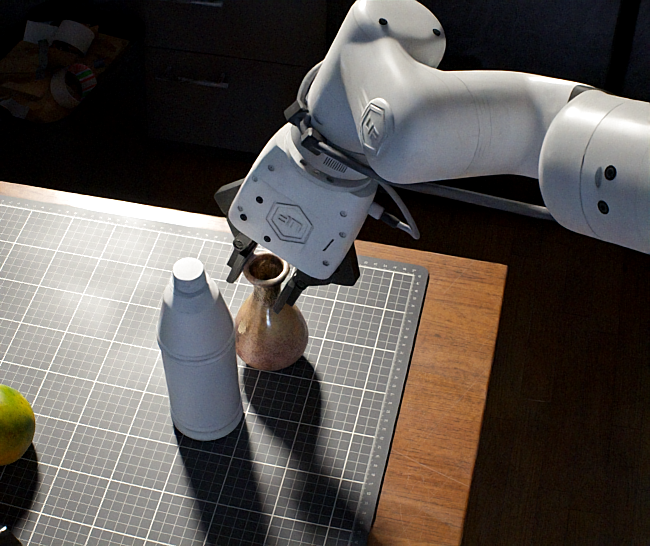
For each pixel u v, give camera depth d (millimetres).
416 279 1150
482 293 1141
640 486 2185
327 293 1137
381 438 1022
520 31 2217
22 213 1211
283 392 1056
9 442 961
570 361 2397
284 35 2400
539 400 2330
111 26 2427
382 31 772
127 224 1200
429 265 1166
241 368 1074
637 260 2593
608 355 2407
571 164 626
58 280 1146
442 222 2671
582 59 2230
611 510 2150
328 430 1028
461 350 1093
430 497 983
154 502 975
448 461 1008
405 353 1087
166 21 2440
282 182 890
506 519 2141
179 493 982
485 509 2157
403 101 733
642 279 2554
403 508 976
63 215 1209
